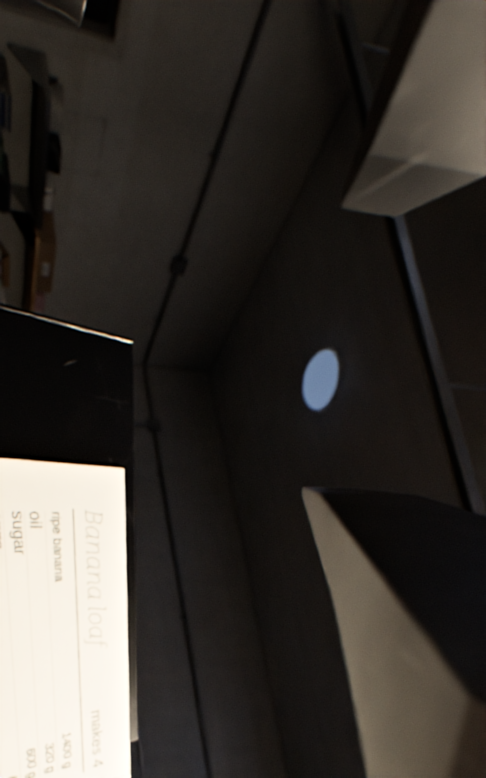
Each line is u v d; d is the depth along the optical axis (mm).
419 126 67
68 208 3539
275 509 4257
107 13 2758
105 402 338
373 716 53
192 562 4622
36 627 333
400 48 61
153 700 4241
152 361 4930
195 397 5037
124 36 2794
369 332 3145
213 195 3596
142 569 4474
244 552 4793
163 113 3130
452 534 69
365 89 1870
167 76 2978
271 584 4407
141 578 4453
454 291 2604
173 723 4244
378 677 52
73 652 353
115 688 380
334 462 3532
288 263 3840
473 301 2515
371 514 76
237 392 4683
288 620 4210
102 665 369
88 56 2856
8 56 2813
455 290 2599
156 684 4278
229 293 4343
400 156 71
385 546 62
